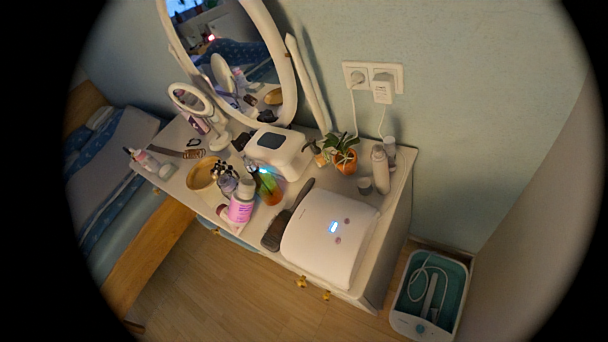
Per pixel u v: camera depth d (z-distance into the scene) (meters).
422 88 0.532
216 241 1.510
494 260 0.716
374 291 0.652
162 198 1.246
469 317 0.785
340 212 0.514
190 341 1.124
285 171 0.648
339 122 0.769
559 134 0.441
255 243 0.601
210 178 0.791
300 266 0.513
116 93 1.915
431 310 0.980
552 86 0.385
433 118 0.582
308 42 0.578
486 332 0.542
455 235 1.002
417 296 1.032
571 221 0.314
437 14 0.397
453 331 0.838
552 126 0.440
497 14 0.350
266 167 0.683
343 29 0.508
